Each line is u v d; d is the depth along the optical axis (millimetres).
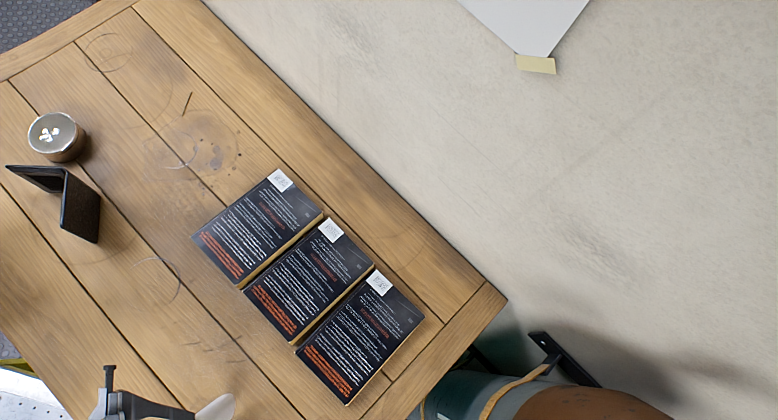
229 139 778
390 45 497
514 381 746
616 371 643
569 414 521
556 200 469
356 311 692
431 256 758
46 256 680
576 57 332
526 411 599
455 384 962
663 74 290
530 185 484
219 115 789
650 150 340
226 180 754
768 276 336
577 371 733
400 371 695
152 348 661
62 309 660
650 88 305
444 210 695
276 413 655
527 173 473
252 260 697
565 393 576
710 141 297
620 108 334
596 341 625
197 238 696
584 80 341
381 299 702
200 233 699
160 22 832
